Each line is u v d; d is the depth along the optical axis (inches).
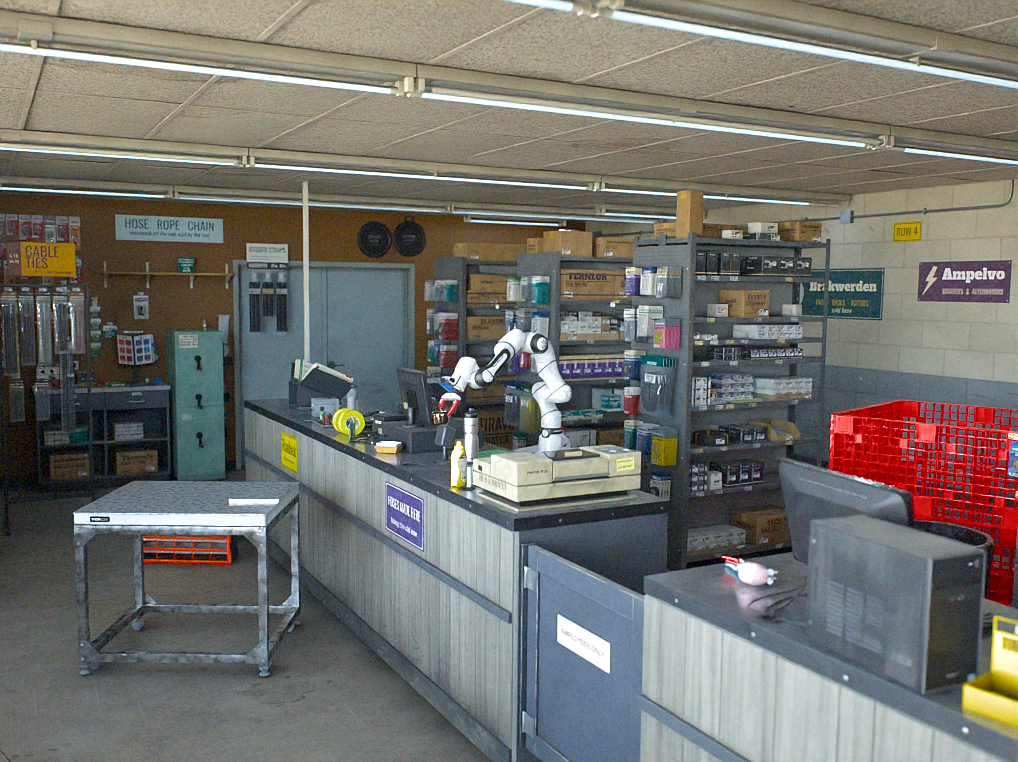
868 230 307.62
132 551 264.09
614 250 306.00
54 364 345.06
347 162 229.81
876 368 306.85
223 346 359.77
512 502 148.12
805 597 105.60
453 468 162.15
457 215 417.73
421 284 413.57
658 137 198.86
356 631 202.23
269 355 389.66
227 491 195.67
